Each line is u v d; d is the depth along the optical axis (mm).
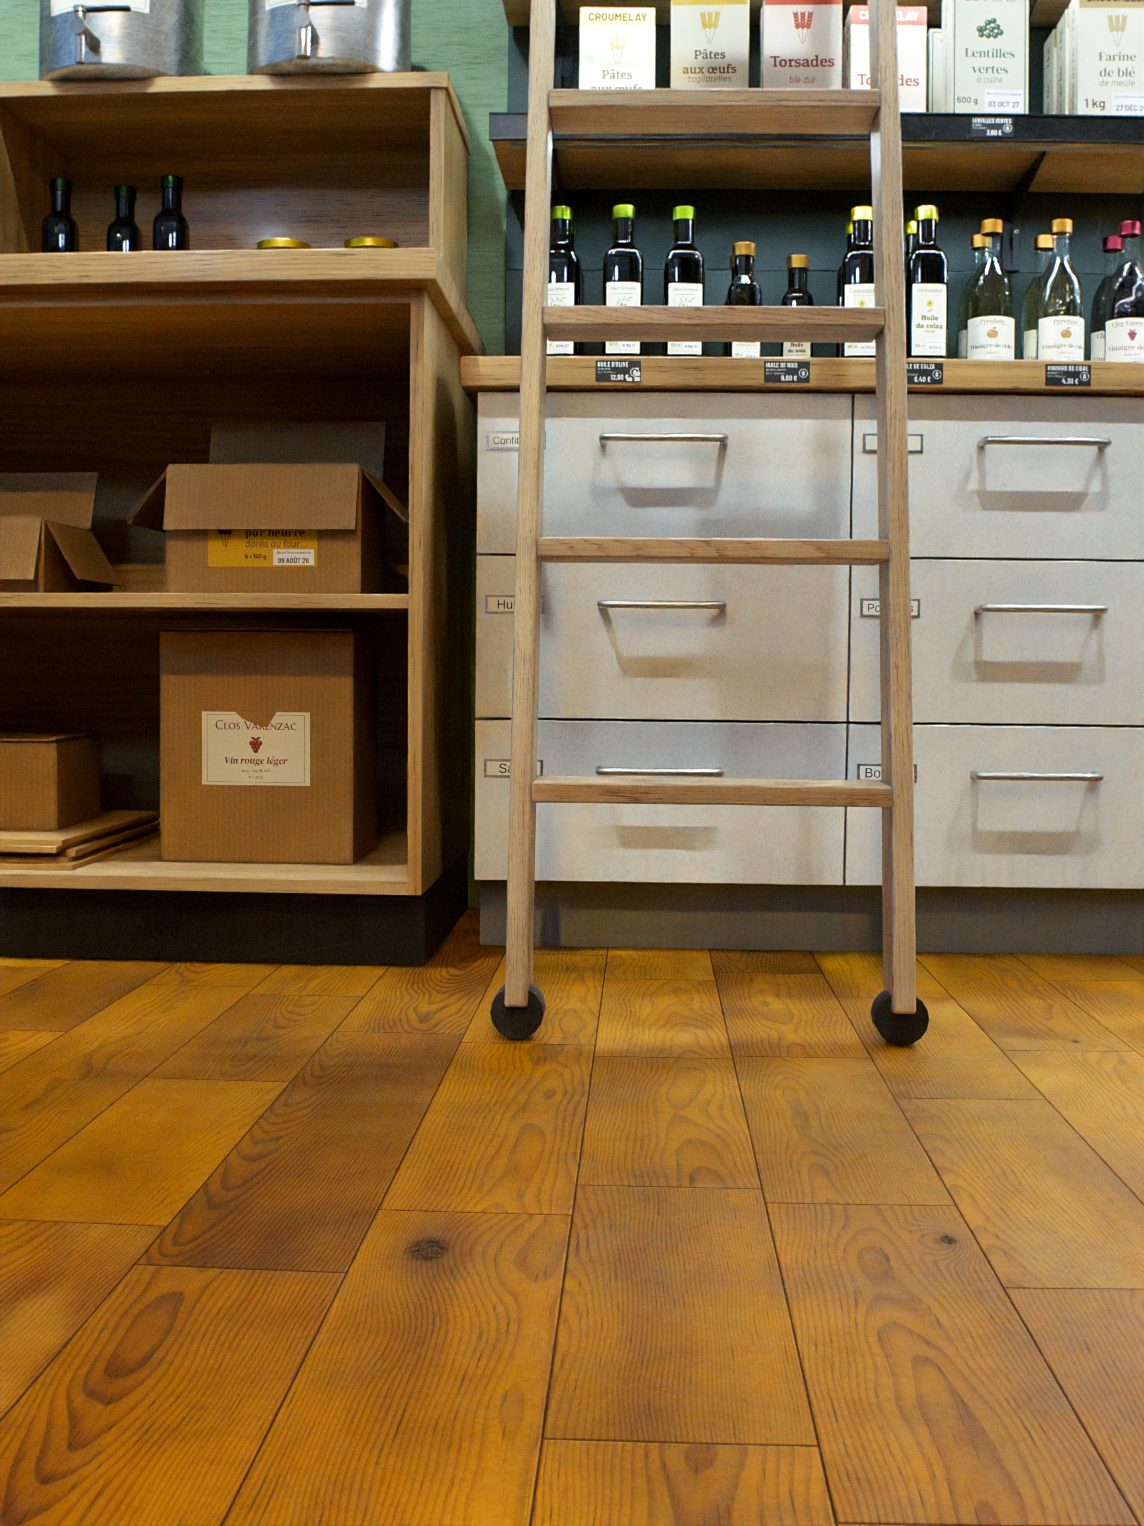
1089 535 2000
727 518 2020
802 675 2028
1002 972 1969
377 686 2447
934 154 2180
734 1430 771
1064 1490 711
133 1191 1115
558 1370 838
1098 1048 1570
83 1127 1267
